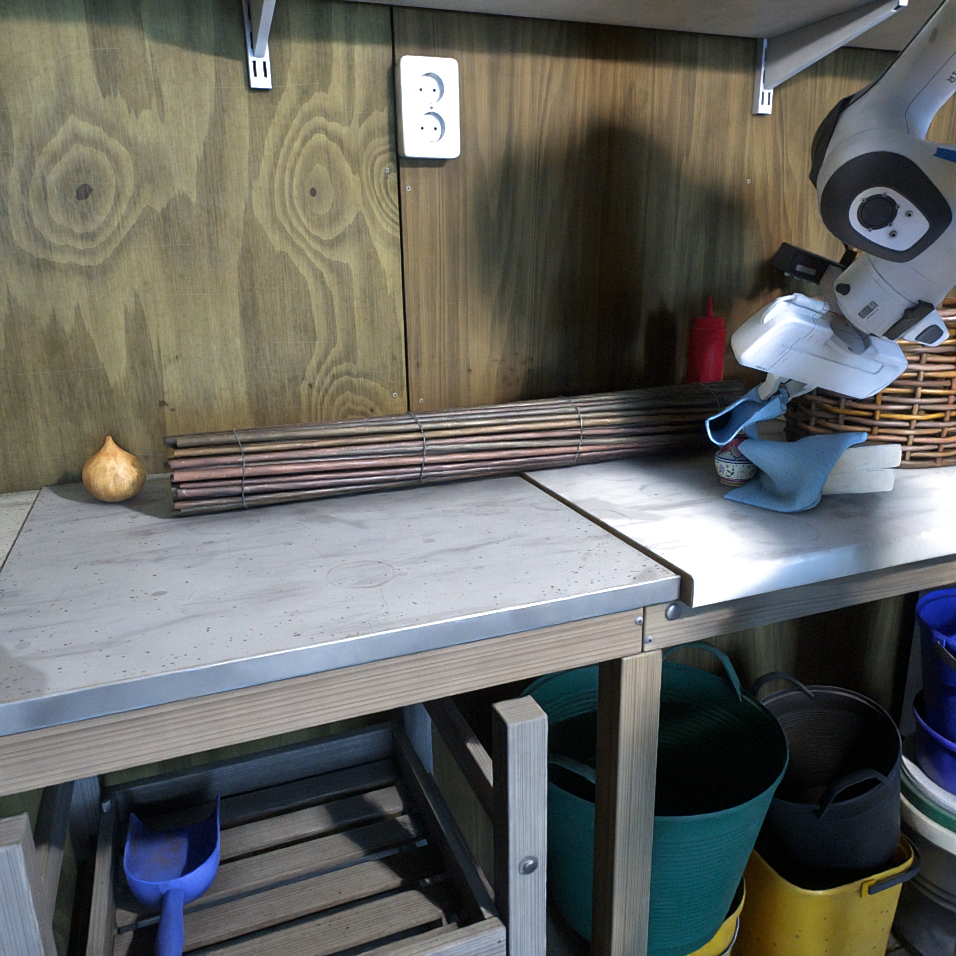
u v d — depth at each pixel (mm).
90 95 956
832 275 854
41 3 916
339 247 1106
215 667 585
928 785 1322
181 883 845
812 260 850
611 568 746
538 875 791
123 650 608
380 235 1122
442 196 1140
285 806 1043
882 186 688
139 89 973
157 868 932
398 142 1094
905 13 1117
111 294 1018
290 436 916
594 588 703
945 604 1403
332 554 792
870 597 836
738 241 1341
